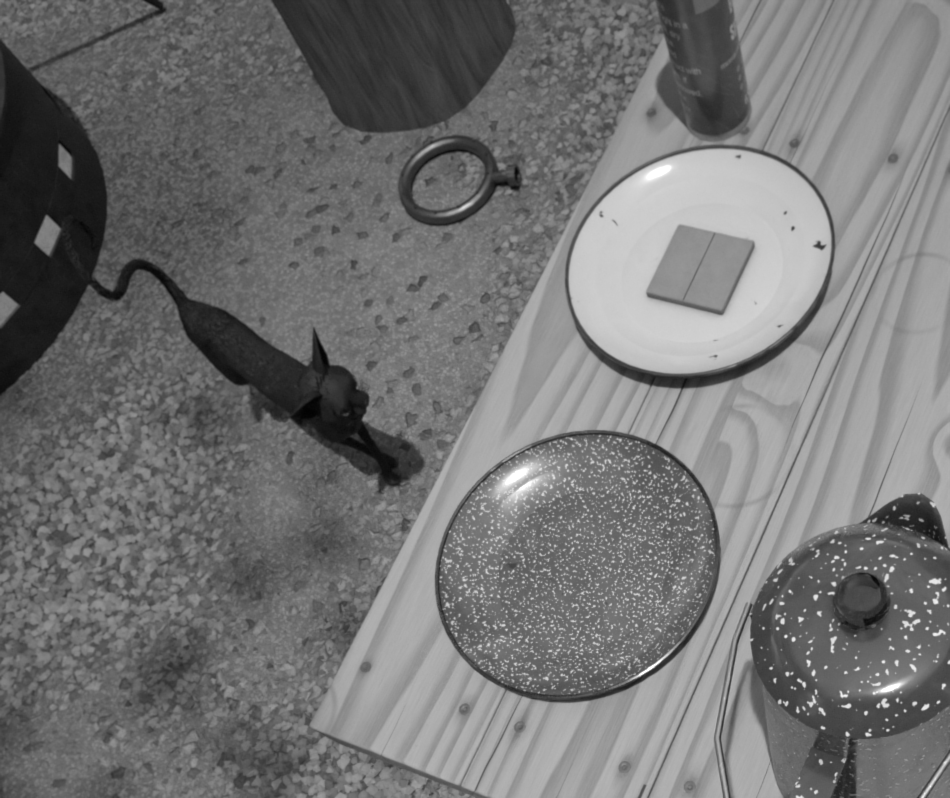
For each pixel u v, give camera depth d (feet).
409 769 2.448
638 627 2.360
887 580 1.580
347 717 2.435
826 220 2.542
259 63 7.427
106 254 7.125
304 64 7.349
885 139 2.651
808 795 1.662
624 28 6.948
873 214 2.593
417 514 6.137
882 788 1.785
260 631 6.079
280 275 6.821
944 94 2.660
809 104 2.723
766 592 1.651
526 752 2.336
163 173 7.255
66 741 6.077
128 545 6.429
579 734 2.327
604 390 2.577
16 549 6.545
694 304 2.569
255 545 6.256
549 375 2.617
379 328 6.565
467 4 6.632
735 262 2.580
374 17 6.311
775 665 1.600
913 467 2.379
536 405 2.597
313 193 6.977
